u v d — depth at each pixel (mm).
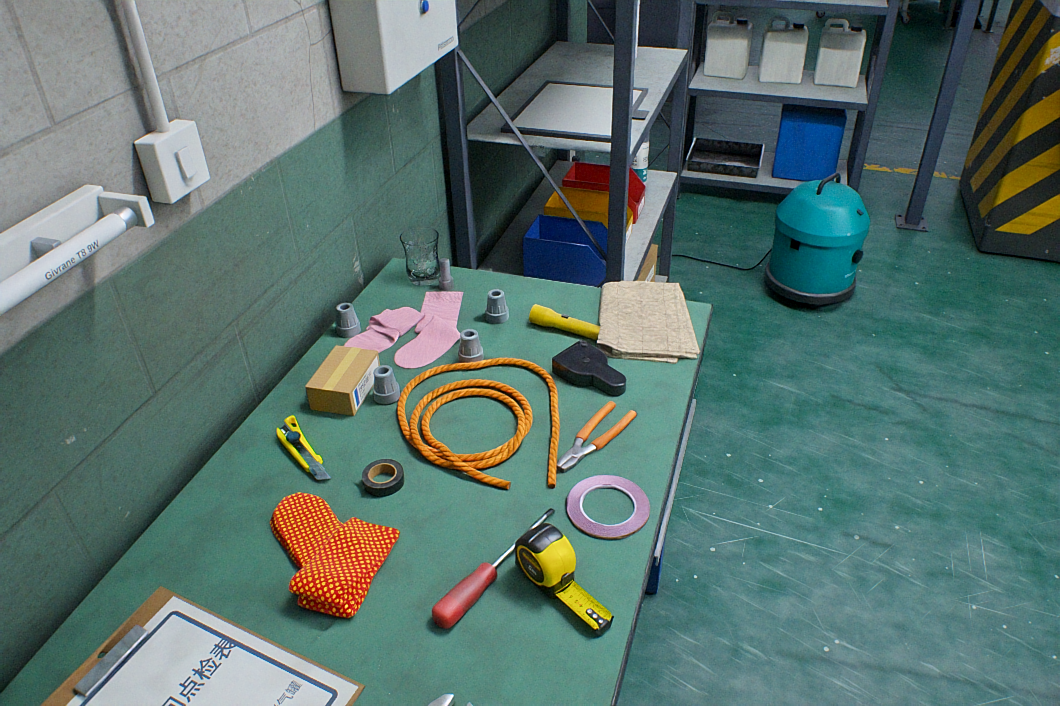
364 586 1020
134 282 1057
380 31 1379
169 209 1098
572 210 1962
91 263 981
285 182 1353
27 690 919
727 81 3642
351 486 1186
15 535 933
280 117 1308
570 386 1369
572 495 1154
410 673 935
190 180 1077
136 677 929
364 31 1387
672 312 1521
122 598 1027
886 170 4134
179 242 1128
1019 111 3095
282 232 1370
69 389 980
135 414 1099
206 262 1192
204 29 1102
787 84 3596
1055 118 3012
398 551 1085
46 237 879
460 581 1015
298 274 1440
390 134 1690
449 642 968
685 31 2531
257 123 1253
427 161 1892
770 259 3132
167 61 1045
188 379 1196
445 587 1035
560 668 936
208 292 1208
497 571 1054
